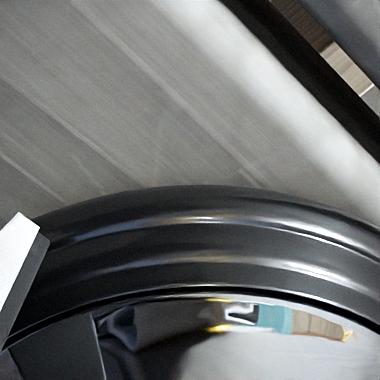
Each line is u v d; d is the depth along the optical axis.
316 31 0.498
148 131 0.106
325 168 0.111
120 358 0.098
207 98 0.104
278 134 0.108
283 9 0.548
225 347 0.098
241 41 0.103
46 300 0.103
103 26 0.099
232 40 0.102
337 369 0.100
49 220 0.107
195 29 0.100
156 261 0.103
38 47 0.100
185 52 0.101
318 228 0.108
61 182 0.109
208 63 0.102
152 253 0.103
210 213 0.105
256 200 0.107
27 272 0.093
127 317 0.100
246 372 0.096
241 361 0.097
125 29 0.099
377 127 0.136
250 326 0.100
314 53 0.134
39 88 0.102
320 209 0.109
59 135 0.106
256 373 0.096
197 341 0.098
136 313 0.100
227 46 0.102
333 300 0.104
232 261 0.103
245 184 0.111
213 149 0.108
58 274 0.104
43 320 0.102
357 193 0.113
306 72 0.117
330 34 0.105
